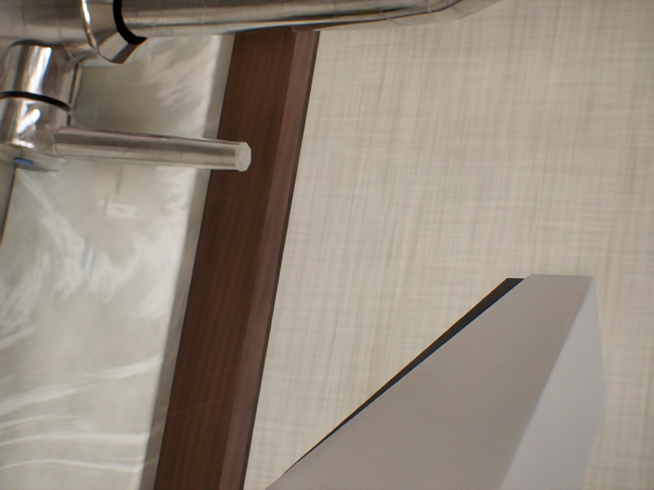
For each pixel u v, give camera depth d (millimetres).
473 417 100
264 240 668
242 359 658
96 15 627
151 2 624
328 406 642
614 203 609
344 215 661
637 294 595
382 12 578
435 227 641
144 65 705
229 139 688
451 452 96
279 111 680
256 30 609
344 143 670
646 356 588
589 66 628
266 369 659
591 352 119
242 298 665
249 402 654
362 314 646
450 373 107
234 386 656
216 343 665
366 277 649
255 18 604
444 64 658
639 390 586
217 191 684
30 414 685
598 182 614
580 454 113
